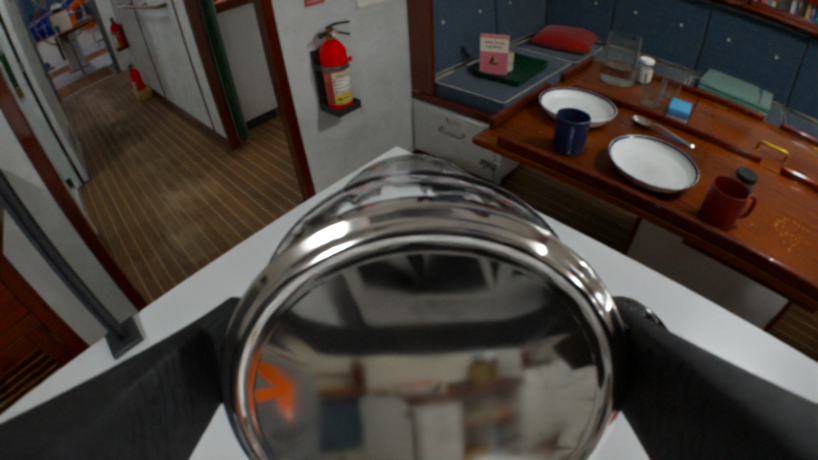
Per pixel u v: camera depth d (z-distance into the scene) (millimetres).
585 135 847
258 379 72
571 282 66
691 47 1967
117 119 3214
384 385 71
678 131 962
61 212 1032
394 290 67
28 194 926
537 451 76
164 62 2693
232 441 448
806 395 402
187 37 2057
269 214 1966
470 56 2096
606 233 1720
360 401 72
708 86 1691
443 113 1961
